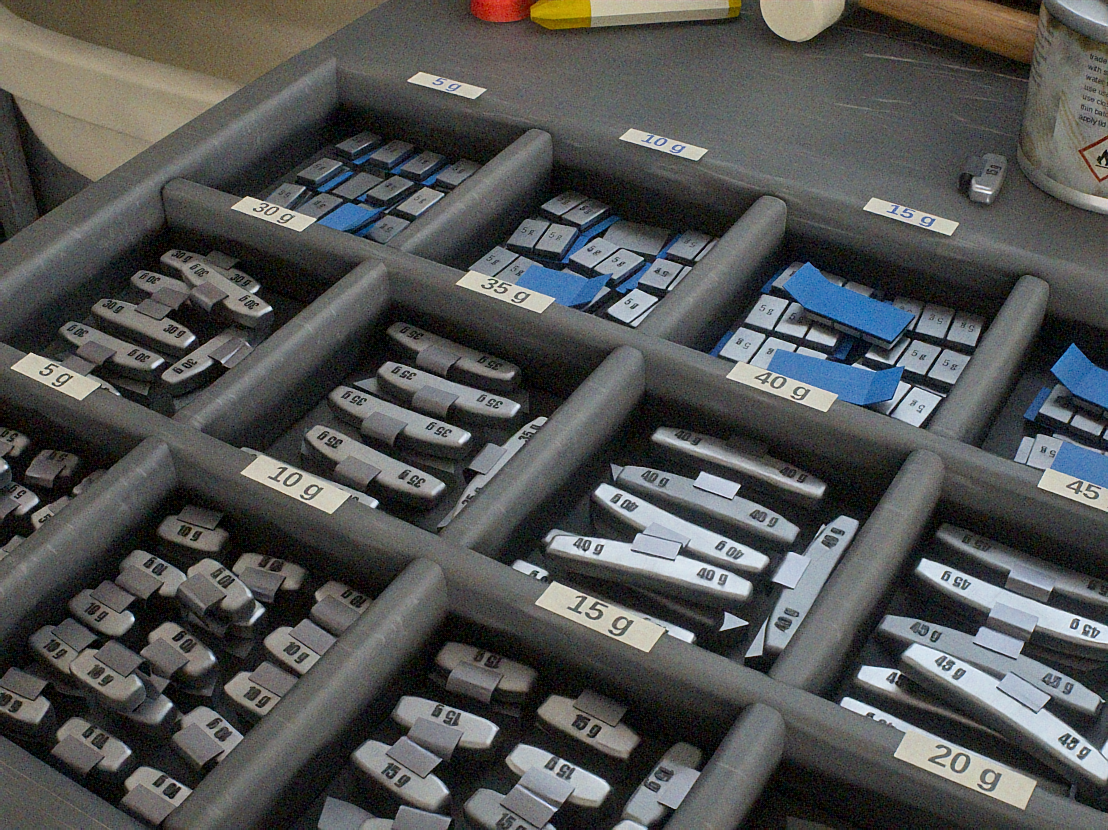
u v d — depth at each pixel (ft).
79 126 3.445
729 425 1.584
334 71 2.124
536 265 1.830
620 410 1.582
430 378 1.660
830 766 1.219
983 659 1.331
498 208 1.907
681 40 2.155
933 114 1.978
